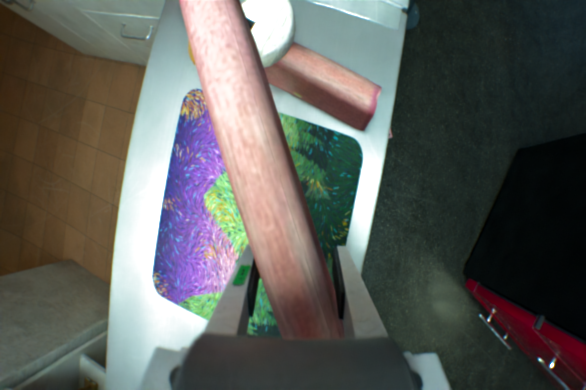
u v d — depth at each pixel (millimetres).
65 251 1387
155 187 411
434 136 1263
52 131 1399
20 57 1420
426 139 1266
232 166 124
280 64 306
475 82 1250
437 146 1262
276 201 123
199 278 404
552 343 614
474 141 1250
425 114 1266
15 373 668
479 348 1241
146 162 412
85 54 1385
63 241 1388
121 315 415
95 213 1370
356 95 296
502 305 847
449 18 1258
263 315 398
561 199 777
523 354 1222
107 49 1106
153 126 412
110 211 1363
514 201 1053
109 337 417
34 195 1406
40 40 1411
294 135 397
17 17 1424
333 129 395
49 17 863
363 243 392
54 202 1394
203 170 404
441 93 1262
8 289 938
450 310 1254
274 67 317
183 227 406
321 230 394
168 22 412
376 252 1278
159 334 410
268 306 398
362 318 107
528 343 872
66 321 929
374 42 392
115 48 1068
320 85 304
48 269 1171
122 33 784
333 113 370
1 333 761
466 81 1253
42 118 1405
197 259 404
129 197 414
